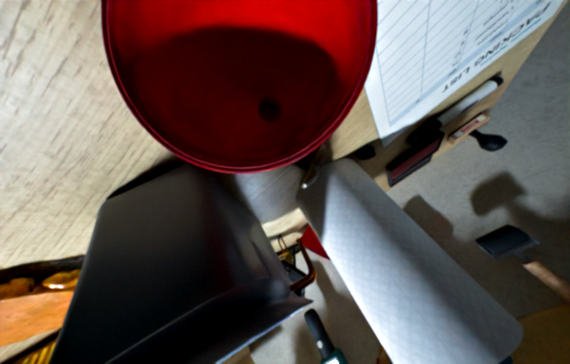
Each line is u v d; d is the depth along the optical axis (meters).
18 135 0.107
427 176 0.509
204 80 0.113
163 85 0.086
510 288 0.395
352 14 0.071
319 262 0.600
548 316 0.357
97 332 0.094
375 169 0.372
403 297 0.183
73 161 0.126
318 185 0.262
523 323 0.367
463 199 0.461
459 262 0.437
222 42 0.110
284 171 0.237
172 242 0.115
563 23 0.466
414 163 0.408
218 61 0.115
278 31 0.109
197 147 0.078
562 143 0.413
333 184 0.253
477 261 0.425
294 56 0.117
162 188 0.145
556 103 0.433
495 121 0.472
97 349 0.090
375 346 0.477
